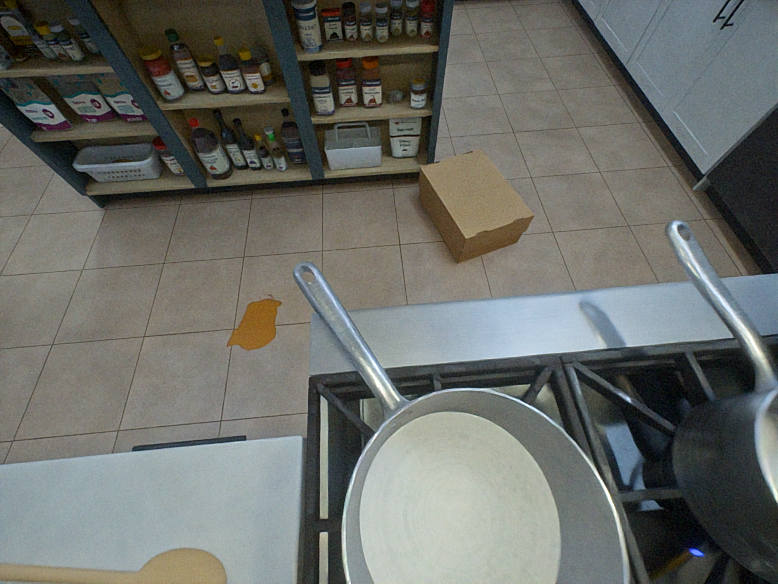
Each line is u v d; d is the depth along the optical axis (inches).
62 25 44.60
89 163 64.22
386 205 68.24
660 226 64.42
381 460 13.72
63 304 58.95
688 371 15.70
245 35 50.69
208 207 68.85
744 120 57.02
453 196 58.34
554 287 58.71
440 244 63.46
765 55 53.74
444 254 62.38
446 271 60.65
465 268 60.87
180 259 62.95
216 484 13.59
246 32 50.37
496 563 12.11
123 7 46.79
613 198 67.92
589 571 10.35
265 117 61.97
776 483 13.12
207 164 62.07
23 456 47.74
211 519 13.04
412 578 11.96
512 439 13.99
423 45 48.40
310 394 15.20
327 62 54.80
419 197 67.93
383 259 62.12
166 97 51.76
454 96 84.58
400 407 11.60
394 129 62.57
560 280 59.34
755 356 12.04
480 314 17.38
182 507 13.25
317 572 12.64
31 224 67.53
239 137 65.03
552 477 12.72
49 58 47.68
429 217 66.57
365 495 13.16
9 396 51.69
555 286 58.80
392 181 71.33
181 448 14.26
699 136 65.09
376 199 69.05
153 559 12.22
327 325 12.44
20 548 12.76
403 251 62.87
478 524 12.66
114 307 58.49
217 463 13.95
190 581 12.03
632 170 71.43
